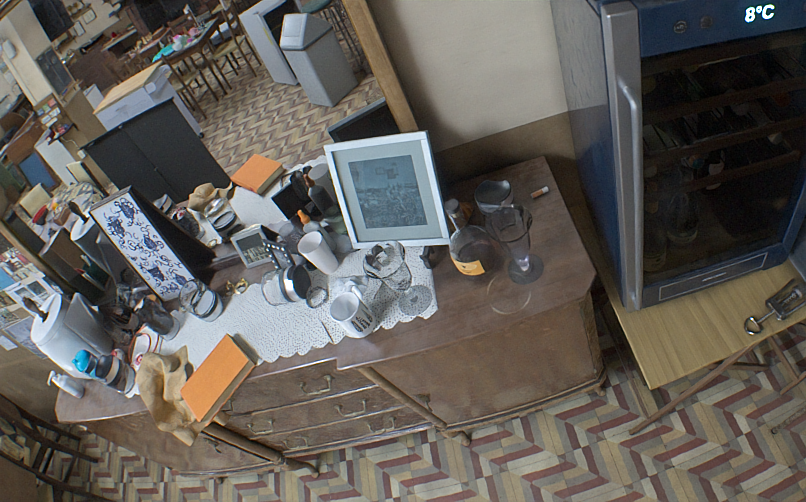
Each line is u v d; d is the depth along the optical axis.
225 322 1.057
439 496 1.444
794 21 0.600
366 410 1.241
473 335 0.965
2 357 1.137
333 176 1.063
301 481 1.495
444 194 1.286
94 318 0.967
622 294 1.110
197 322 1.064
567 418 1.626
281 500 1.428
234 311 1.082
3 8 0.488
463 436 1.576
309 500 1.434
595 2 0.591
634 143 0.649
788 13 0.588
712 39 0.597
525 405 1.424
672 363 1.043
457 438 1.614
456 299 1.038
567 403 1.672
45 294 1.060
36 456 1.058
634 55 0.591
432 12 1.003
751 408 1.523
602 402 1.654
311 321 1.037
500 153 1.349
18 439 0.955
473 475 1.498
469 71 1.138
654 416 1.451
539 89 1.240
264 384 0.997
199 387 0.875
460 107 1.201
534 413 1.660
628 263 0.935
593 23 0.637
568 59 0.992
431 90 1.140
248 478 1.494
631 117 0.664
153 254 1.040
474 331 0.970
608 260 1.216
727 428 1.488
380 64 0.983
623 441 1.527
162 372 0.918
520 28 1.101
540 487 1.440
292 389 1.048
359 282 1.092
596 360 1.380
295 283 1.063
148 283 1.079
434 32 1.038
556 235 1.135
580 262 1.066
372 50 0.955
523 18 1.085
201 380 0.890
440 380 1.128
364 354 0.956
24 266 0.950
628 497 1.370
